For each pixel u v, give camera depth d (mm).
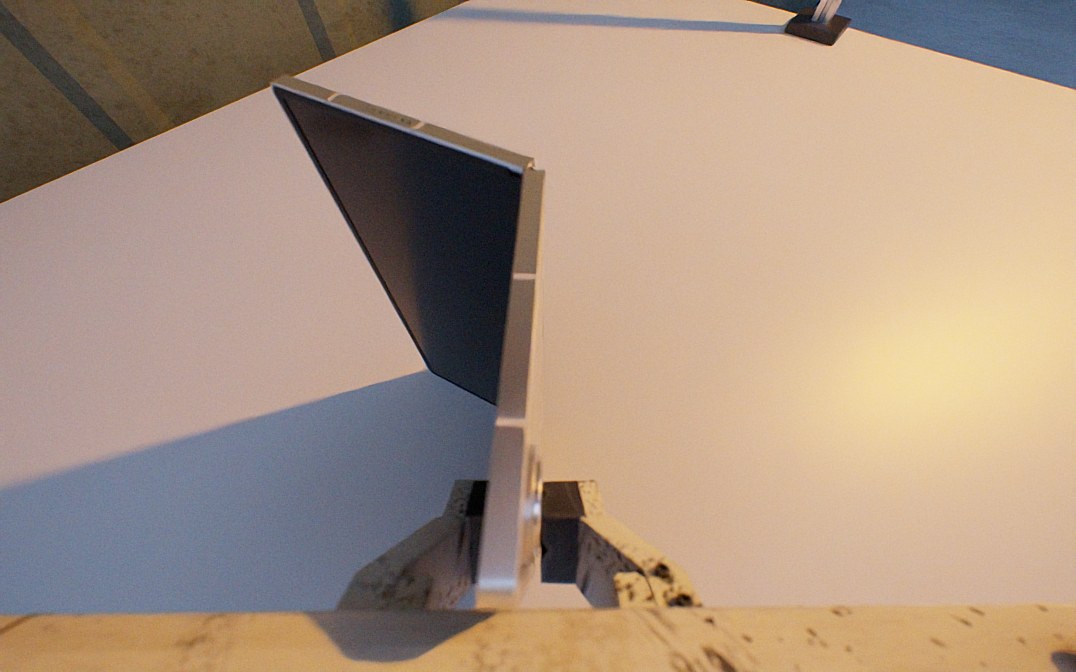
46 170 333
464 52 435
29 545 178
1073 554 182
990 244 289
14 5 275
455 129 356
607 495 193
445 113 370
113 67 329
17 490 190
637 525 186
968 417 217
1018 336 247
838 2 444
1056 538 186
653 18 491
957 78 422
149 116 359
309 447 203
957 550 183
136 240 278
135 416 210
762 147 349
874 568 178
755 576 176
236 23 378
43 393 216
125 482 192
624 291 261
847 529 187
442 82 400
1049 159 347
